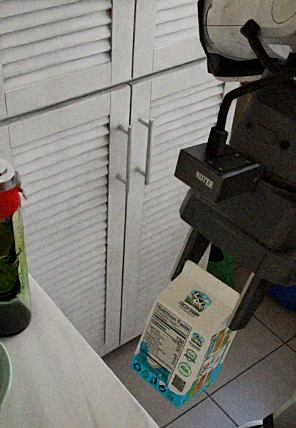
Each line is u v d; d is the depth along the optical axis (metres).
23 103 1.057
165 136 1.361
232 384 1.768
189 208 0.509
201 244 0.534
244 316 0.500
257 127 0.447
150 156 1.287
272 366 1.826
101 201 1.342
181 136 1.403
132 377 1.768
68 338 0.796
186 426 1.656
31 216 1.237
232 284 1.920
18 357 0.768
